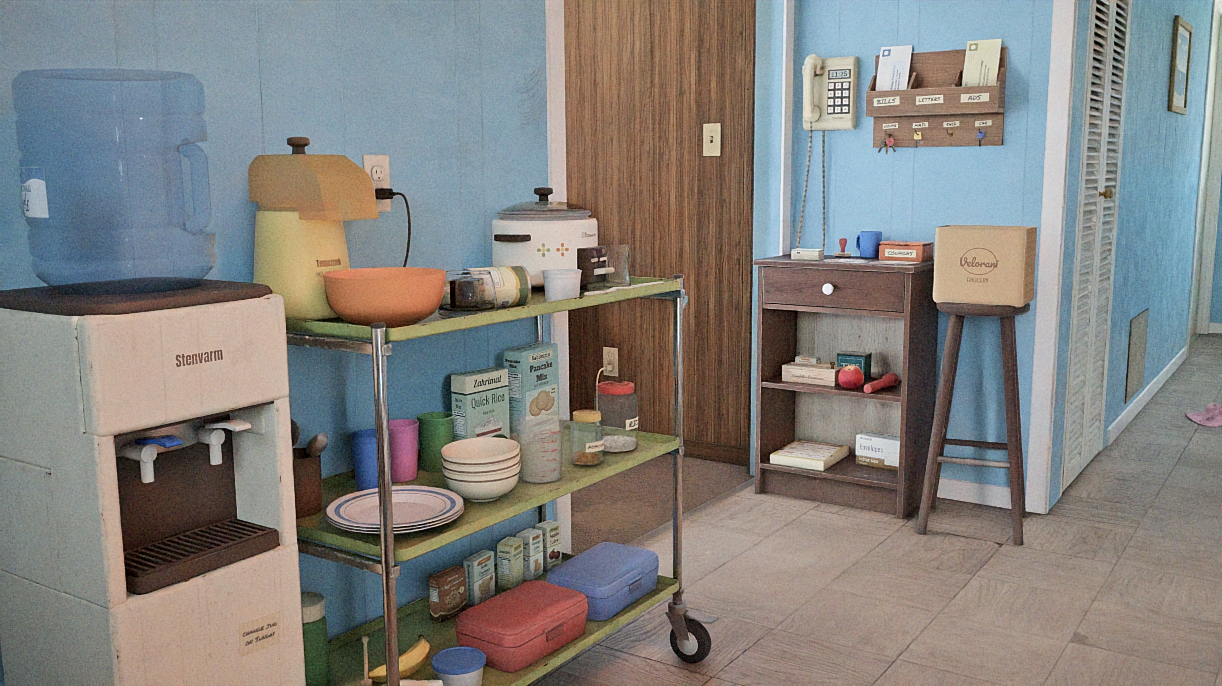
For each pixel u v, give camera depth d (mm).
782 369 3668
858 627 2636
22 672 1573
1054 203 3335
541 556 2504
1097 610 2727
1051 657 2468
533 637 2042
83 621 1459
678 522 2415
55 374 1413
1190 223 6017
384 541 1663
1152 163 4714
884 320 3675
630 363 4304
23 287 1624
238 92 1905
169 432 1540
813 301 3507
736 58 3871
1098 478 3881
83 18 1665
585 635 2184
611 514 3513
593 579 2254
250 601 1598
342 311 1692
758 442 3689
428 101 2295
